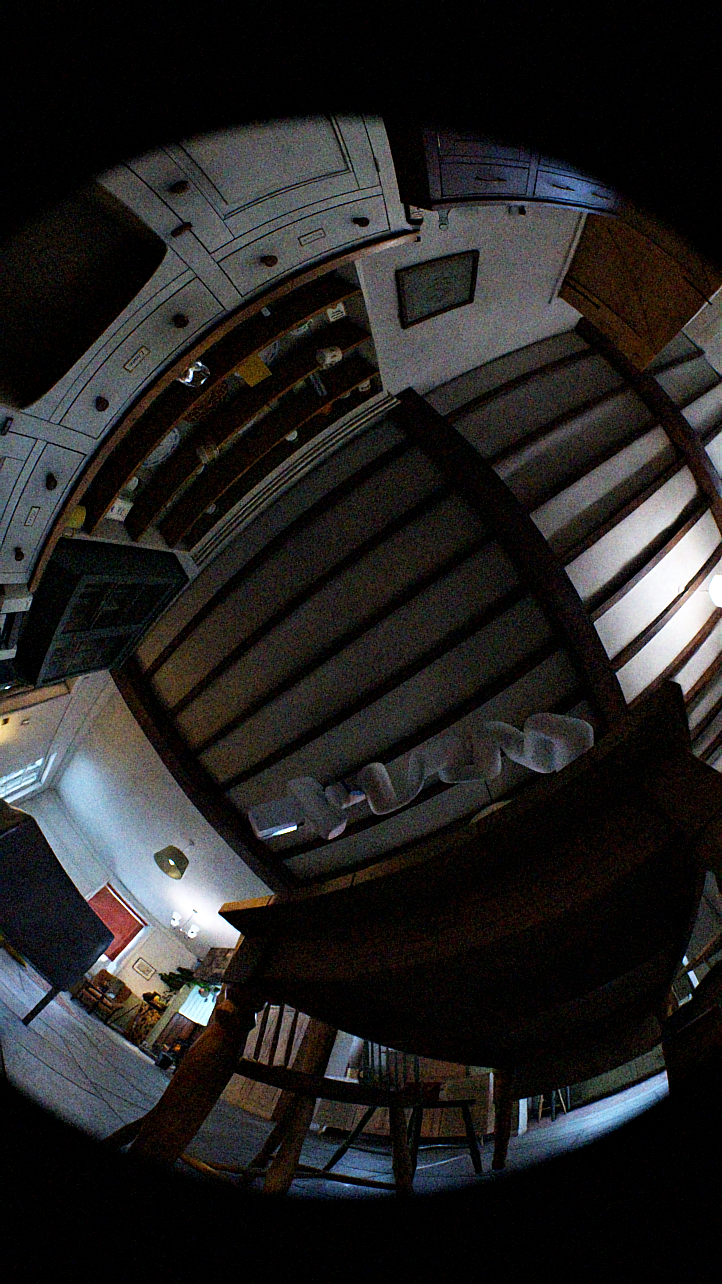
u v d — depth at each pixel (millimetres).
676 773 208
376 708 2362
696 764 187
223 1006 262
